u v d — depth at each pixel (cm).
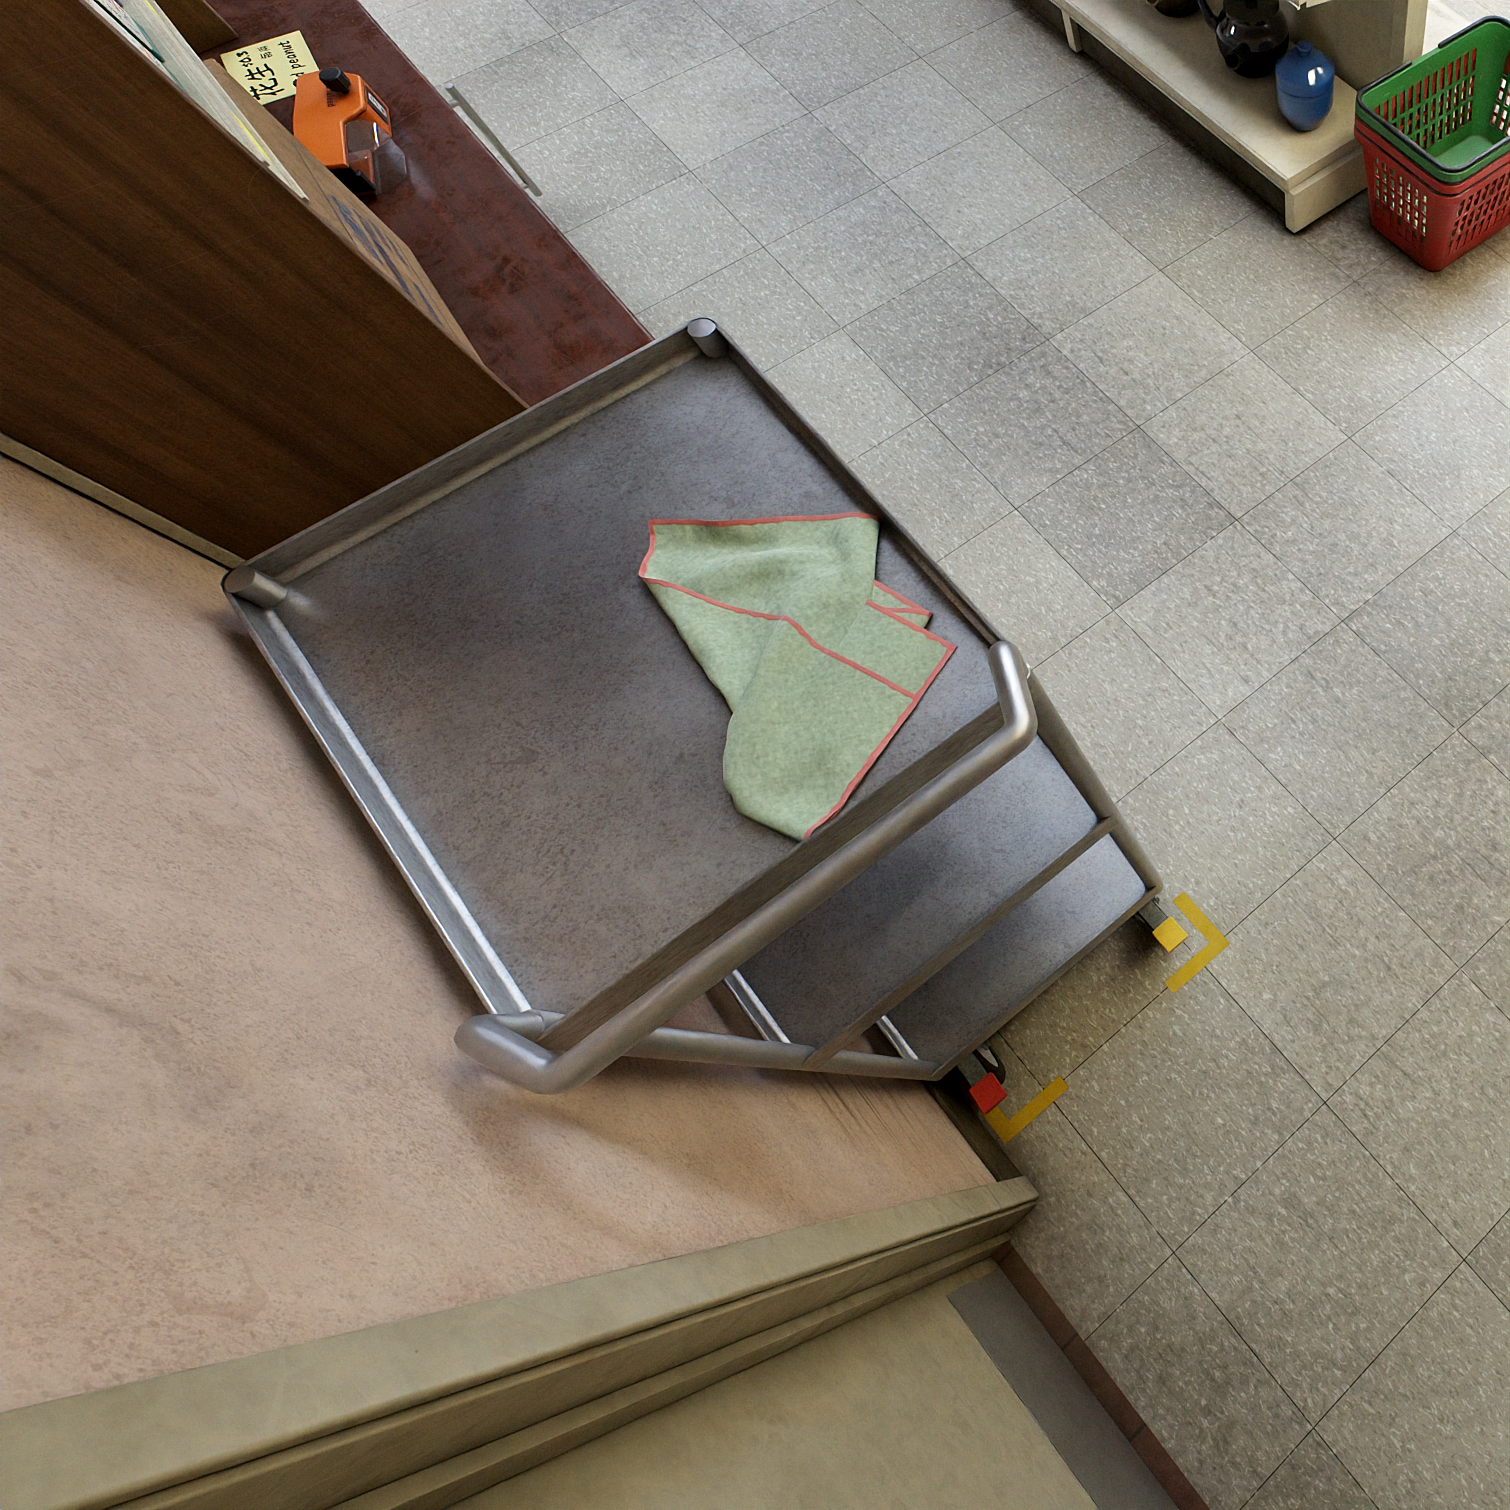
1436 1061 153.2
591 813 71.2
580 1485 58.1
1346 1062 152.5
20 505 65.8
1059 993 154.3
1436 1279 141.9
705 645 75.2
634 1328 56.6
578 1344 52.2
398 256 95.9
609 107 222.4
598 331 99.9
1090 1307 138.4
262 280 70.9
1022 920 140.2
